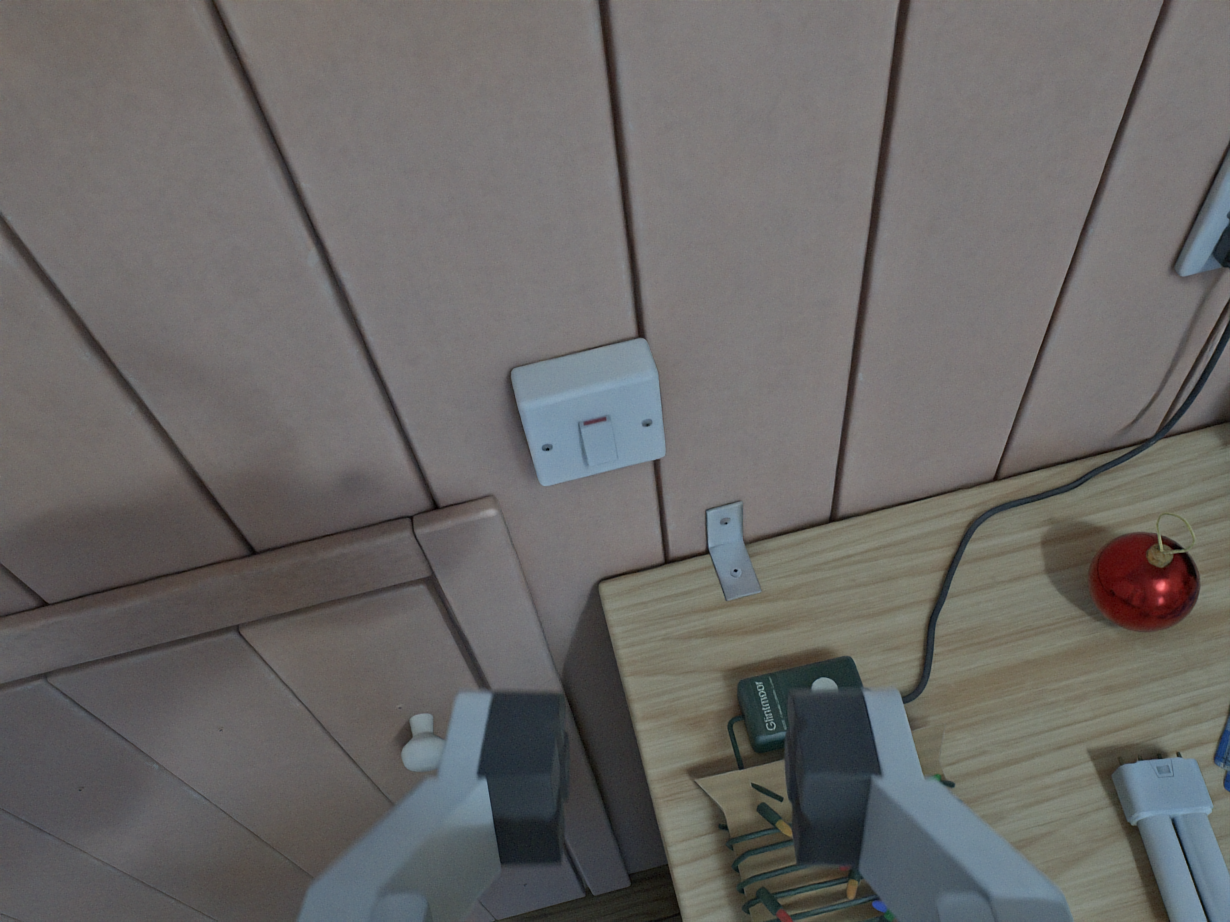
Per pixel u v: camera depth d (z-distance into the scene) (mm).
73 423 479
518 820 130
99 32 342
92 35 342
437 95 389
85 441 490
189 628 611
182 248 417
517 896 1231
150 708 676
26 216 389
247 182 400
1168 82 467
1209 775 582
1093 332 609
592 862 1188
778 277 510
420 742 753
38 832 787
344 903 110
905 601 663
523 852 134
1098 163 497
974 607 656
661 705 638
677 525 674
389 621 658
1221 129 499
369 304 463
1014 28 424
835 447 643
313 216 421
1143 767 565
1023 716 612
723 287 507
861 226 495
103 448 496
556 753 131
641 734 629
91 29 341
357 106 385
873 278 528
